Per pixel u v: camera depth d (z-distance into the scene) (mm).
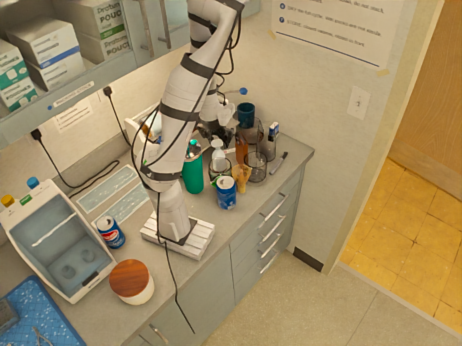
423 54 853
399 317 1641
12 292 878
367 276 1834
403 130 2265
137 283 832
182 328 1181
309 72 1090
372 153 1116
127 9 671
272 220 1399
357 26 866
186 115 675
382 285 1786
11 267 944
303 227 1713
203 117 1005
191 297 1096
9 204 824
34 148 979
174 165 744
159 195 804
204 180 1198
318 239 1686
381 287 1775
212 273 1141
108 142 1215
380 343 1550
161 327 1018
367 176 1197
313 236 1701
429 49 1784
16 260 963
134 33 720
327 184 1382
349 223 1435
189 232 988
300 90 1168
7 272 931
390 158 2500
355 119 1080
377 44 859
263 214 1209
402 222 2089
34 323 814
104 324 827
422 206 2174
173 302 996
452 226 2039
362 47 898
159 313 886
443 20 1624
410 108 2120
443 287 1740
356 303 1721
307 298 1762
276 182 1182
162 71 1283
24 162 970
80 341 785
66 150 1091
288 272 1882
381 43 849
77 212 786
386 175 2395
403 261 1885
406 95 914
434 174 2247
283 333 1628
